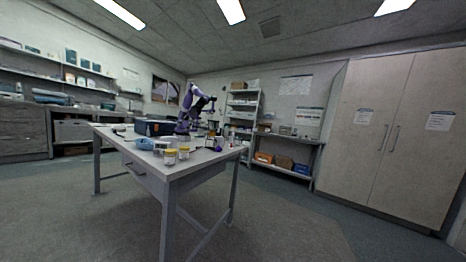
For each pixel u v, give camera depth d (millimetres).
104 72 2402
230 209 1018
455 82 1102
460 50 1083
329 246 973
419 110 1216
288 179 2209
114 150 2464
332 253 917
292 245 937
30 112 1532
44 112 1617
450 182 1136
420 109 1212
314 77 2148
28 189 1132
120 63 2586
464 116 1085
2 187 1113
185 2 1499
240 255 814
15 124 1463
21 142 1516
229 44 2183
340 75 1696
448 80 1121
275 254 852
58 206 996
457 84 1097
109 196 1185
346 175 1540
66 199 1078
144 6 1637
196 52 2599
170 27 1963
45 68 1846
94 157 1133
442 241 1198
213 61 2890
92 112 2003
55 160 1736
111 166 1786
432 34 1466
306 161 2266
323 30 1619
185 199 1292
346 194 1547
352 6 1285
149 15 1777
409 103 1248
